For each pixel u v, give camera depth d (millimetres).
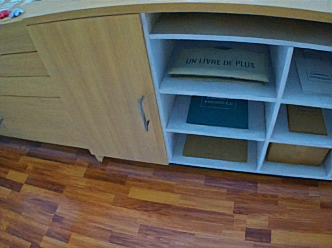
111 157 1476
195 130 1058
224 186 1259
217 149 1265
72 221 1233
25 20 769
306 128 969
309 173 1101
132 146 1212
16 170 1501
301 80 849
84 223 1219
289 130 987
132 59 813
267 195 1189
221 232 1106
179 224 1161
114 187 1341
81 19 730
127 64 834
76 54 847
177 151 1298
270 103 940
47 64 916
